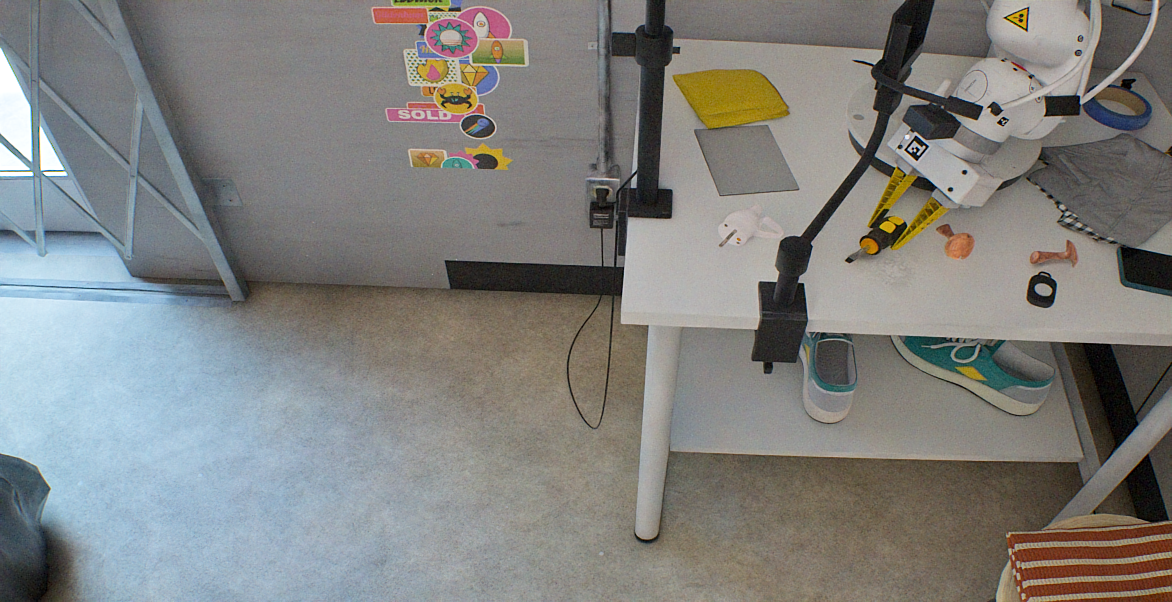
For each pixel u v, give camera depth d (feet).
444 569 5.100
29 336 6.299
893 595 4.964
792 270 3.146
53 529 5.203
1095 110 4.218
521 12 4.722
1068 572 3.299
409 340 6.282
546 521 5.322
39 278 6.718
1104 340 3.334
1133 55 2.999
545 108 5.245
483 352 6.209
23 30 4.876
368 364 6.135
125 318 6.423
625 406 5.899
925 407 4.904
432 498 5.425
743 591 5.004
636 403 5.915
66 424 5.758
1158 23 4.423
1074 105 3.123
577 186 5.734
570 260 6.298
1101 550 3.388
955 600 4.928
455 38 4.871
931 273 3.501
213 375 6.062
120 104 5.336
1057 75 3.121
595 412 5.866
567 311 6.465
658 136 3.430
